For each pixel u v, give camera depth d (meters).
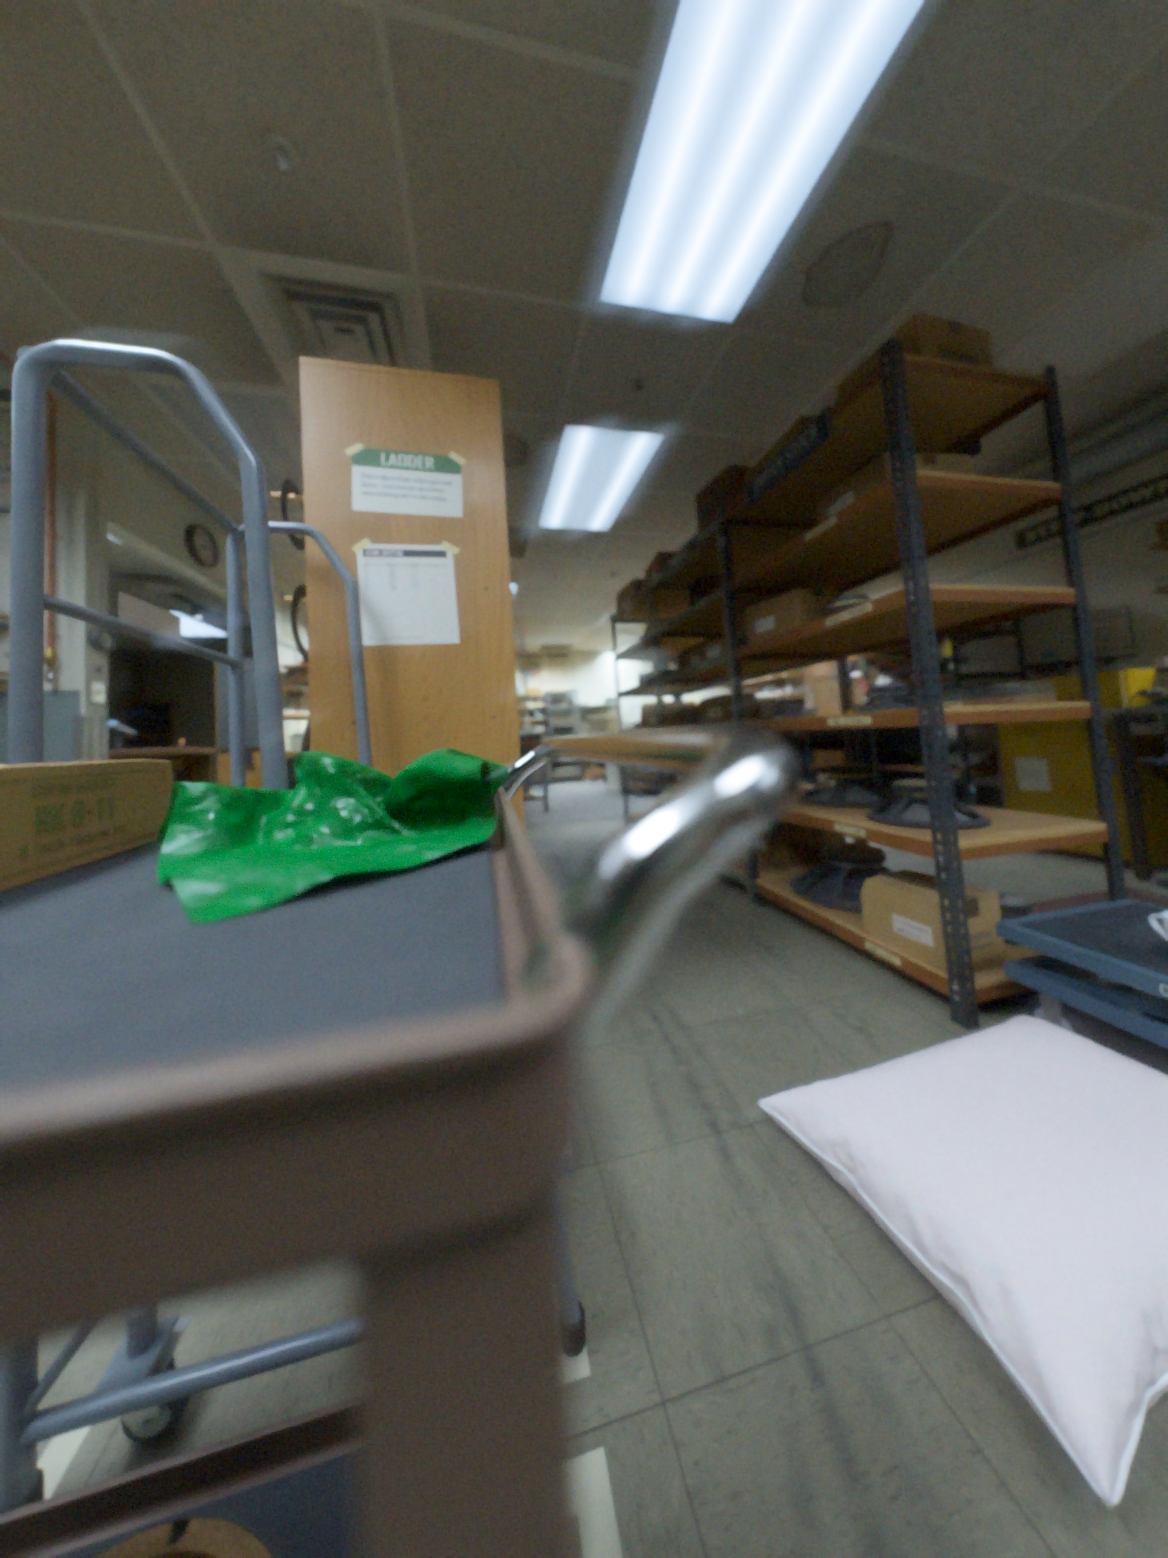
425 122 1.195
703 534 2.286
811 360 2.032
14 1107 0.057
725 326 1.828
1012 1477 0.462
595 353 1.940
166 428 2.261
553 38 1.062
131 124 1.172
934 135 1.271
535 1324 0.073
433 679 1.093
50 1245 0.058
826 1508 0.449
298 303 1.666
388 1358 0.068
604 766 8.487
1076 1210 0.591
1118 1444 0.439
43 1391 0.463
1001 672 2.960
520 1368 0.072
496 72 1.111
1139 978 0.874
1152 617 2.455
